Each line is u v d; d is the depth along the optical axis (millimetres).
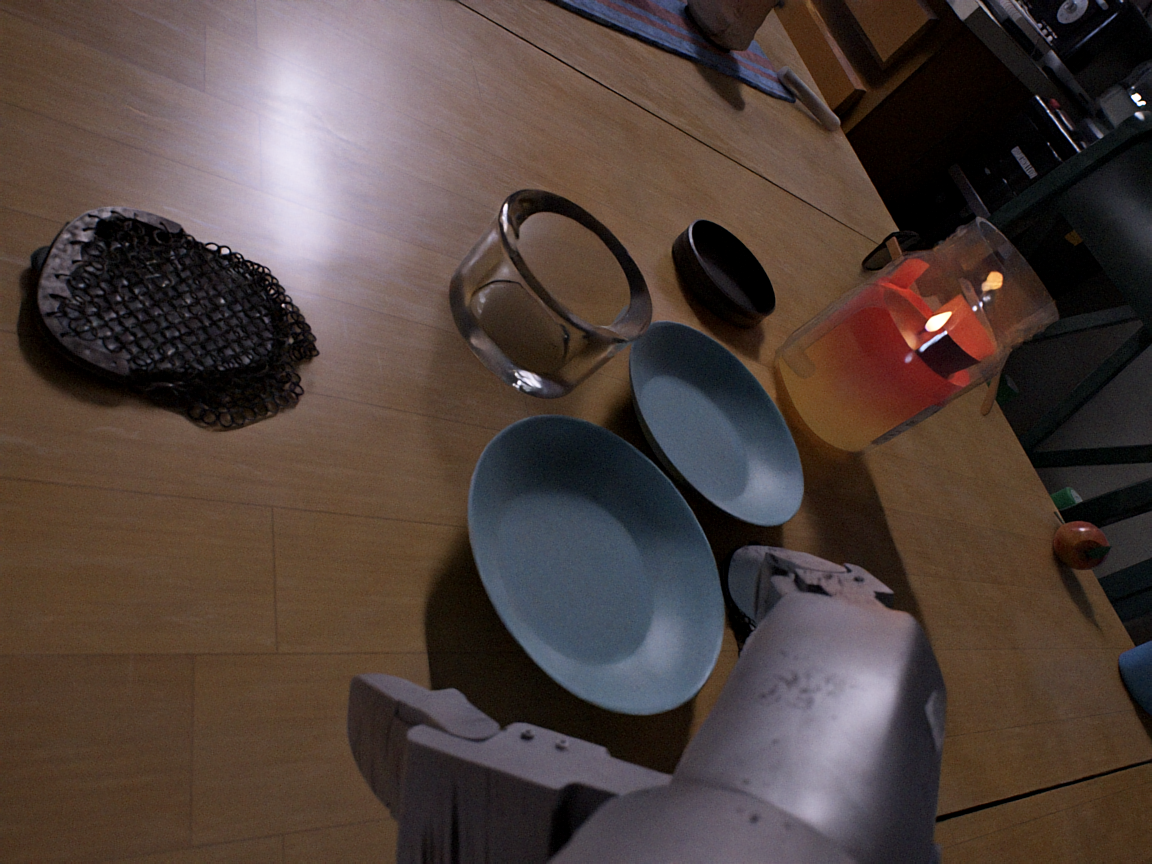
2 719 177
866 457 527
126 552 211
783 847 99
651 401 395
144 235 261
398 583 257
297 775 209
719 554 372
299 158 334
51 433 215
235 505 237
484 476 282
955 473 611
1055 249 1718
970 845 375
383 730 177
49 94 272
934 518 543
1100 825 463
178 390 243
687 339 424
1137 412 1794
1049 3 1781
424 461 291
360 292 315
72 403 223
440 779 152
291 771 208
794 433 481
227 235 289
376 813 216
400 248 344
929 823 127
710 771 125
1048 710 499
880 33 1727
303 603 234
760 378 491
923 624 457
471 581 276
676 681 289
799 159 792
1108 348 1859
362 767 187
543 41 554
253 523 237
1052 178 1089
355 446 275
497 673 263
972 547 558
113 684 194
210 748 199
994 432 723
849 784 120
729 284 533
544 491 315
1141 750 556
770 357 516
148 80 304
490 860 147
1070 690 535
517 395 342
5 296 227
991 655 490
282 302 284
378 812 216
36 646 188
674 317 464
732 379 438
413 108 408
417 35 449
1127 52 1751
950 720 421
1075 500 1652
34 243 241
